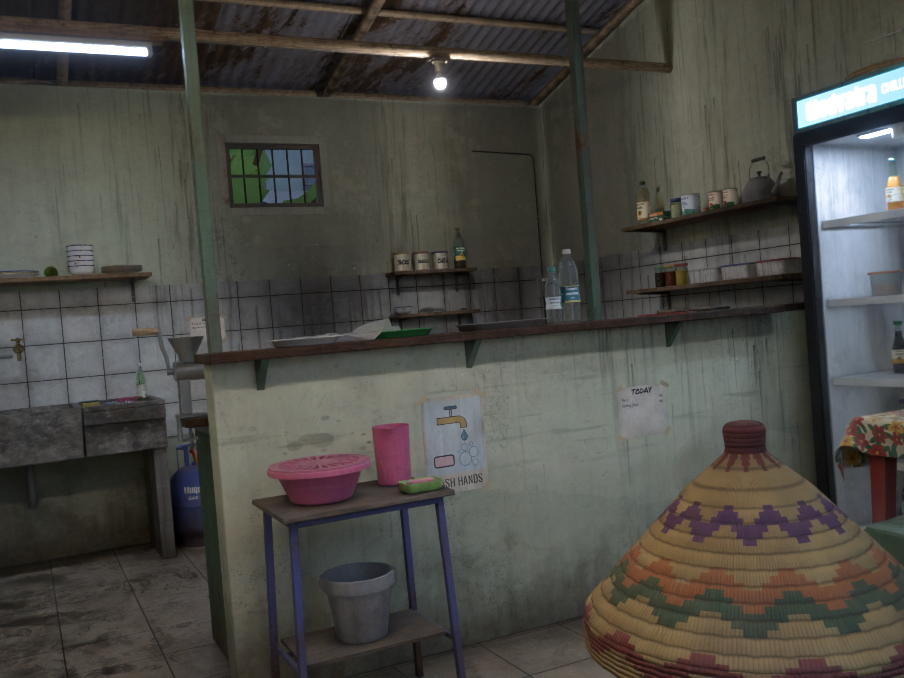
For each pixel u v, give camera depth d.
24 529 4.896
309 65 5.522
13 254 4.891
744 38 4.626
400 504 2.536
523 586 3.232
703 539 1.319
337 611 2.571
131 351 5.147
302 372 2.878
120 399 4.992
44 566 4.798
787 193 4.455
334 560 2.917
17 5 4.456
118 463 5.115
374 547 2.980
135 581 4.345
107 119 5.115
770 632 1.193
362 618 2.553
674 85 5.131
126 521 5.130
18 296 4.892
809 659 1.161
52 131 4.986
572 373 3.338
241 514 2.785
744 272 4.495
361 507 2.456
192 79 2.777
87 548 5.036
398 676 2.911
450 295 6.060
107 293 5.094
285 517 2.380
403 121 5.933
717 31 4.793
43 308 4.946
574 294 3.350
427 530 3.066
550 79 6.277
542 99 6.308
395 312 5.879
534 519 3.256
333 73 5.482
